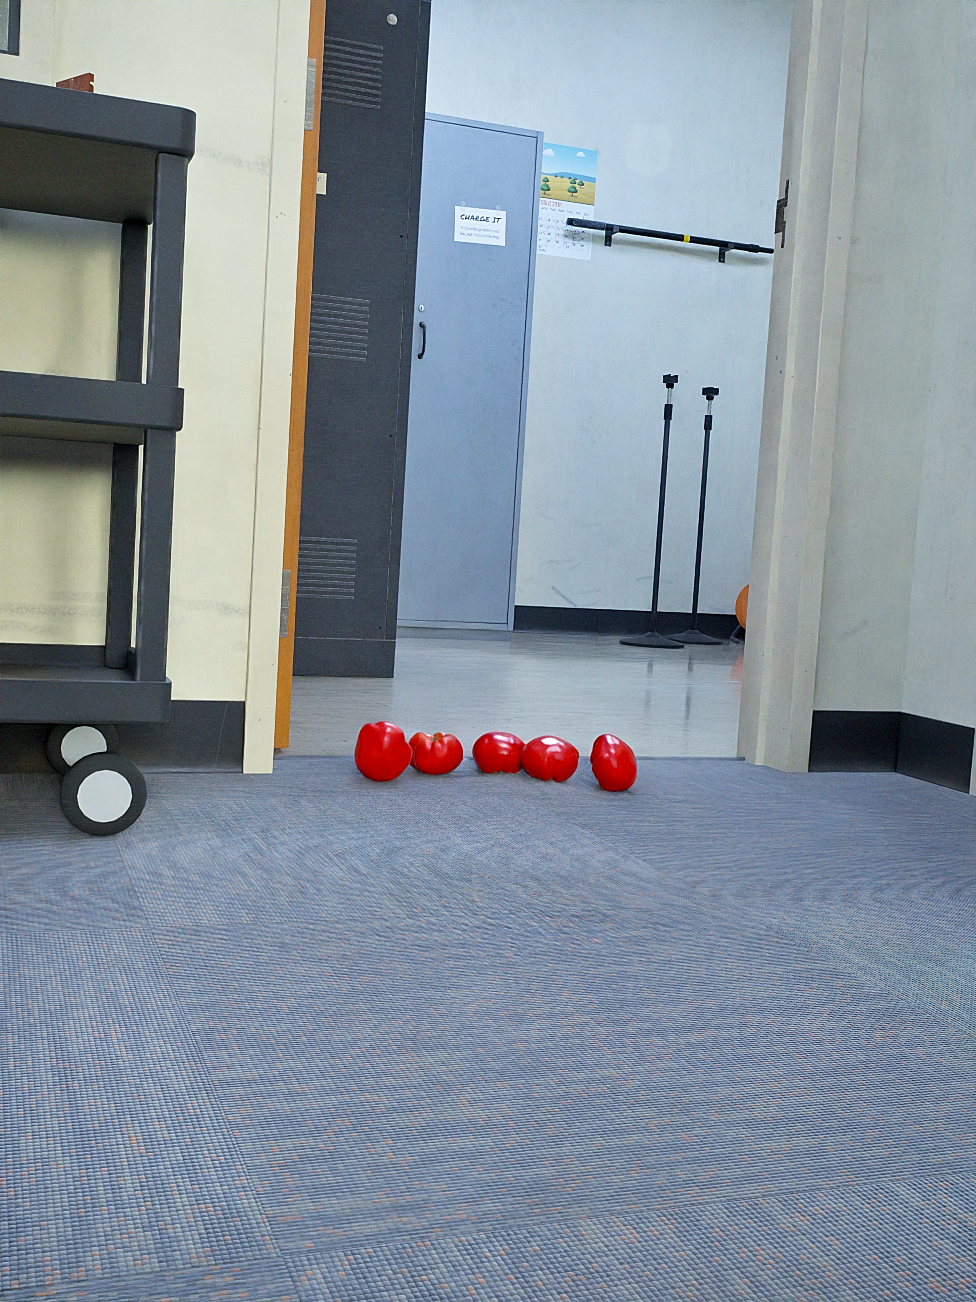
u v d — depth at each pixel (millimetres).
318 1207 788
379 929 1343
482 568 5077
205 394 2068
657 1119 938
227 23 2030
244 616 2119
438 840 1747
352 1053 1022
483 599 5089
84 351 2005
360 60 3450
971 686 2369
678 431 5825
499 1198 812
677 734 2870
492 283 4988
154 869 1518
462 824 1852
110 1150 843
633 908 1477
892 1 2401
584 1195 822
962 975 1309
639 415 5758
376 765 2096
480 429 5024
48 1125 872
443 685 3524
